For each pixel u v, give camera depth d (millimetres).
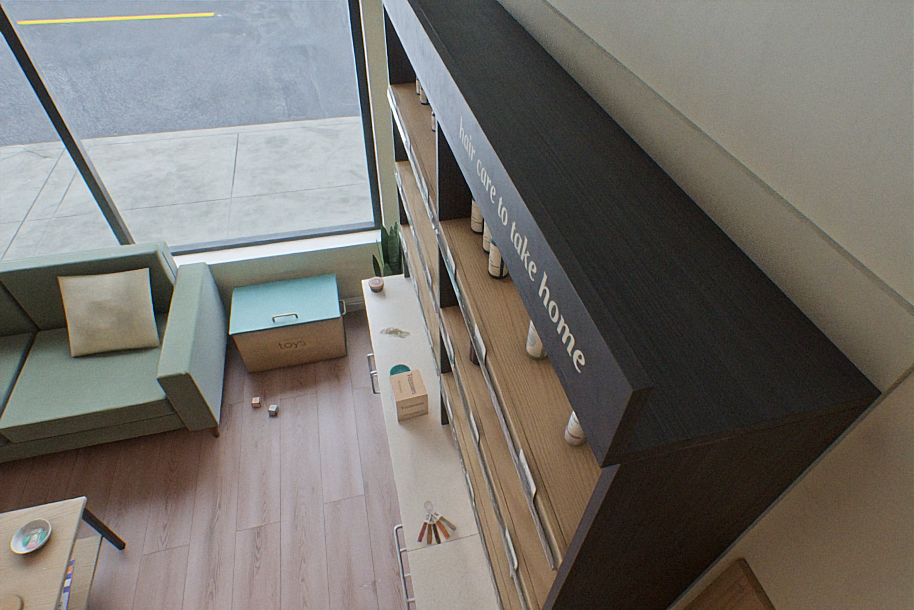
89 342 2505
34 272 2445
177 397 2366
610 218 707
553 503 744
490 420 1173
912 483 509
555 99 972
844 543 598
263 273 3039
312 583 2247
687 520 641
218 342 2788
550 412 852
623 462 468
